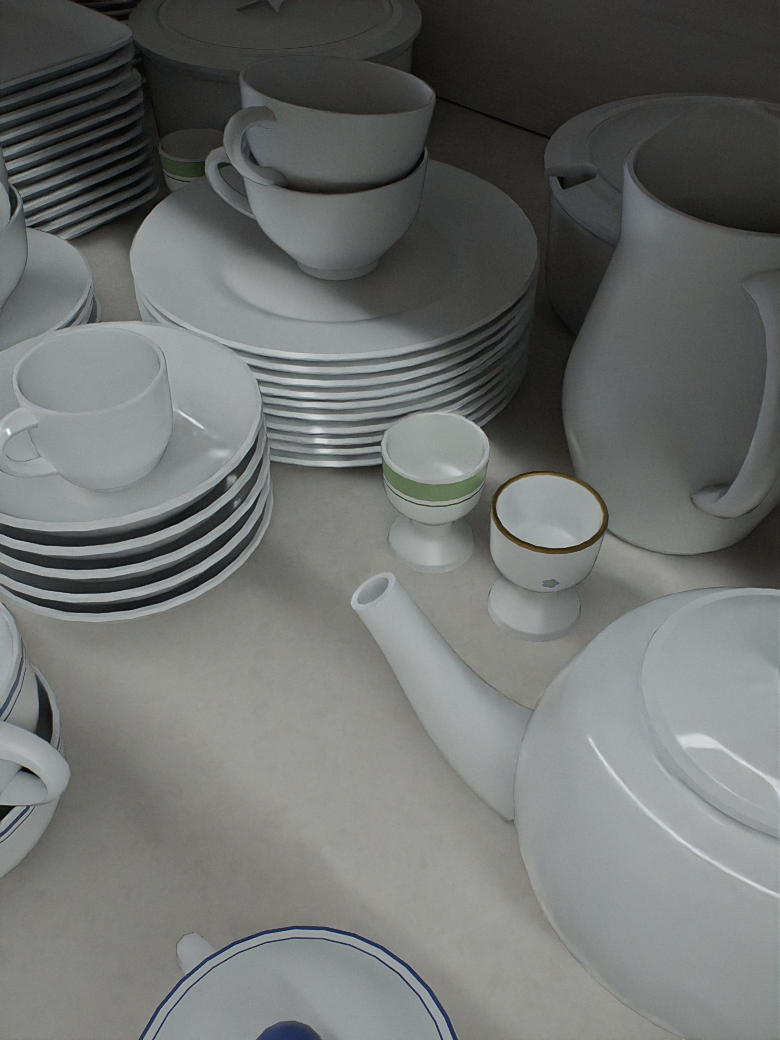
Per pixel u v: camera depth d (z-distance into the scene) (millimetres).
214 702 409
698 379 386
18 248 486
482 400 500
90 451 375
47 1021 322
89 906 349
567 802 283
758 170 418
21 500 396
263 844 366
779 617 285
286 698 411
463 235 531
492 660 425
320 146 438
